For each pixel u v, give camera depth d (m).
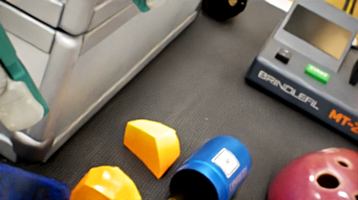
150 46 0.467
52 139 0.339
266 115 0.499
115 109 0.425
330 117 0.511
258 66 0.516
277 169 0.442
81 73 0.332
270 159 0.449
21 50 0.305
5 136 0.334
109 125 0.407
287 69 0.515
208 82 0.507
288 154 0.464
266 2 0.716
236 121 0.474
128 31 0.380
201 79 0.506
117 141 0.397
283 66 0.517
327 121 0.514
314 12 0.578
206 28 0.592
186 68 0.512
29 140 0.328
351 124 0.506
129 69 0.440
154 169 0.383
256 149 0.452
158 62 0.502
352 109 0.503
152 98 0.454
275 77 0.514
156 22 0.442
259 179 0.423
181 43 0.546
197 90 0.489
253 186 0.414
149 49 0.469
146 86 0.465
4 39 0.136
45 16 0.289
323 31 0.569
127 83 0.458
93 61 0.342
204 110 0.469
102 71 0.371
